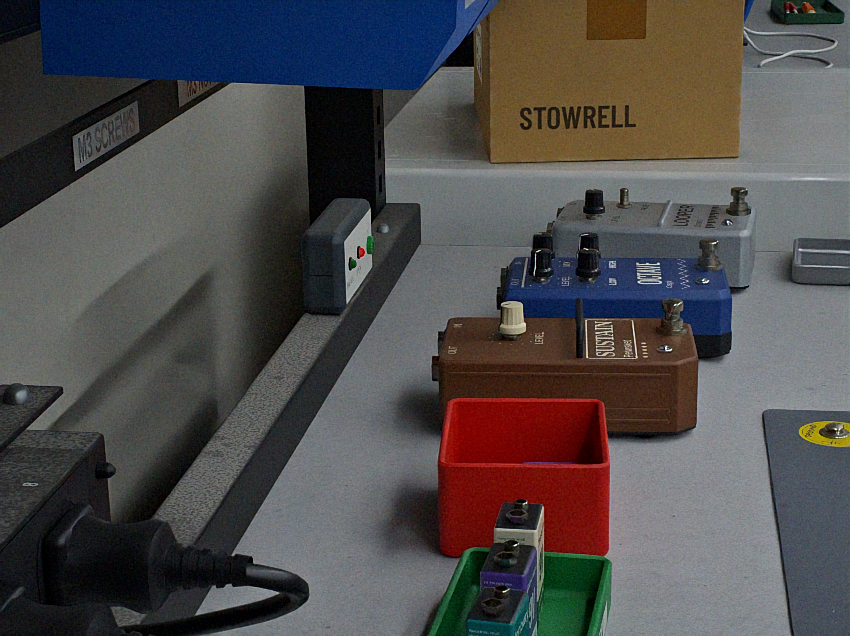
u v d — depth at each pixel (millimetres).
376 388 953
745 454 847
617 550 743
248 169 1394
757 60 2077
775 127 1457
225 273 1332
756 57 2101
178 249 1206
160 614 642
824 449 846
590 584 690
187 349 1235
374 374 977
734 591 702
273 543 757
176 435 1213
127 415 1104
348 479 827
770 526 763
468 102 1609
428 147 1406
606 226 1124
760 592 701
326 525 775
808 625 668
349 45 525
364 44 524
